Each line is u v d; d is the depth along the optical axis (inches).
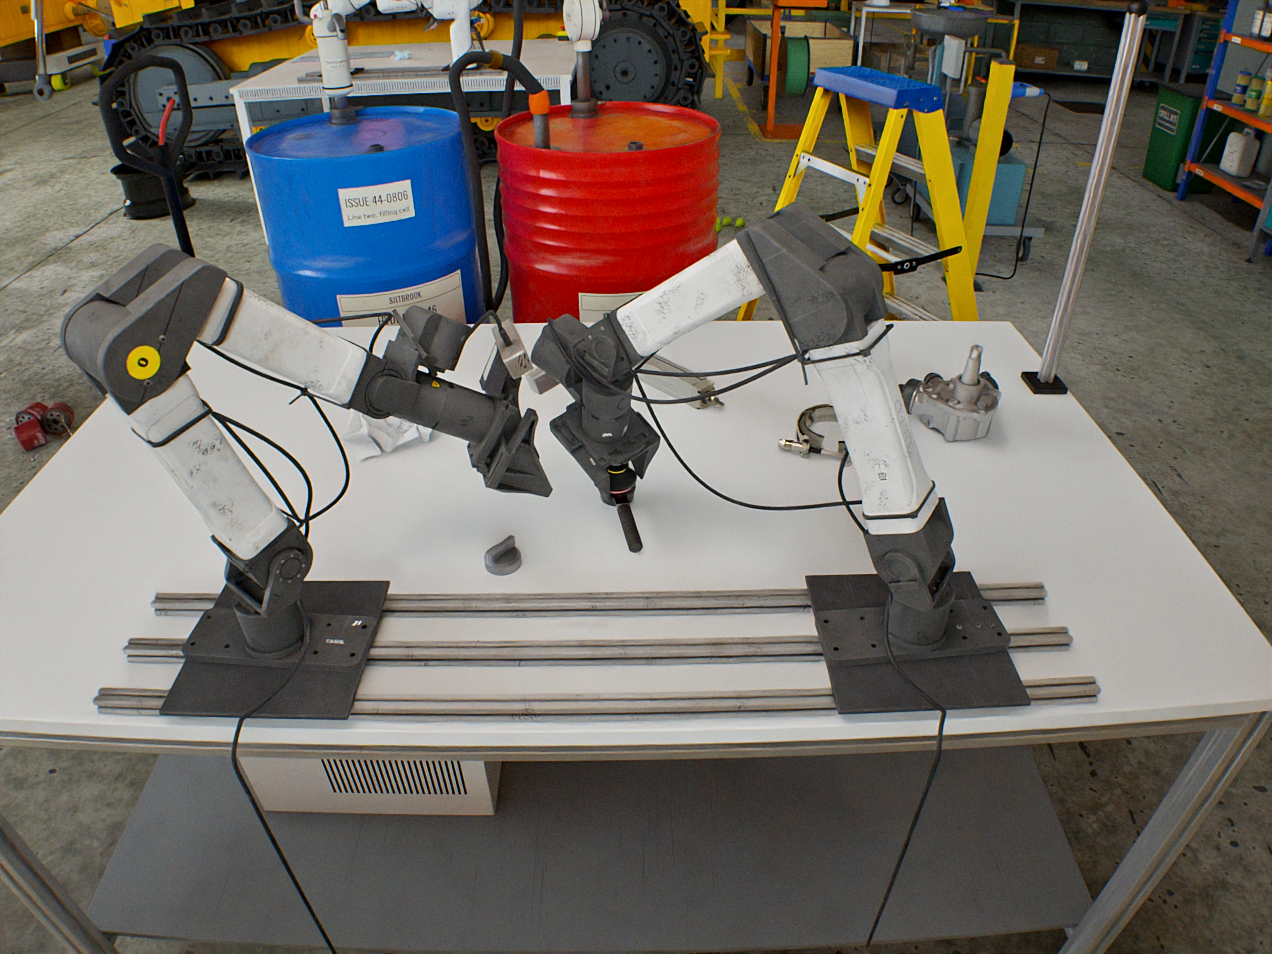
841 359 29.08
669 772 57.53
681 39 200.38
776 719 32.60
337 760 51.16
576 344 36.06
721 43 278.44
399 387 33.00
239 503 29.54
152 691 32.38
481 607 36.85
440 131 82.96
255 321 27.59
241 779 30.12
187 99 86.39
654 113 88.66
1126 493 44.56
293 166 73.63
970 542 41.32
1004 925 47.81
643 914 49.09
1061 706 32.77
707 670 34.72
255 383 54.92
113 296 24.90
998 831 53.13
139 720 32.12
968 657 33.72
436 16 145.83
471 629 36.64
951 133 167.74
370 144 79.25
